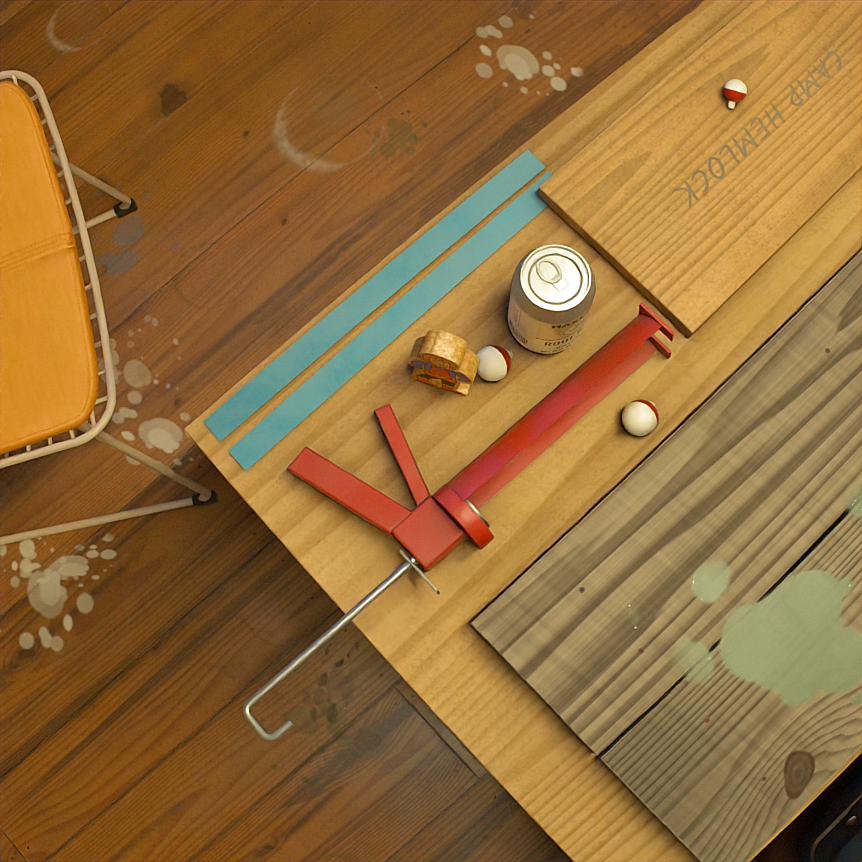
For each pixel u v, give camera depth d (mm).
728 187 1015
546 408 945
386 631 965
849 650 921
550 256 901
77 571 1692
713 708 914
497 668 958
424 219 1790
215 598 1683
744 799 900
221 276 1777
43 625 1678
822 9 1052
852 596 930
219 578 1689
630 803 934
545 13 1859
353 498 956
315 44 1853
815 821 1434
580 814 933
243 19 1865
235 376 1746
